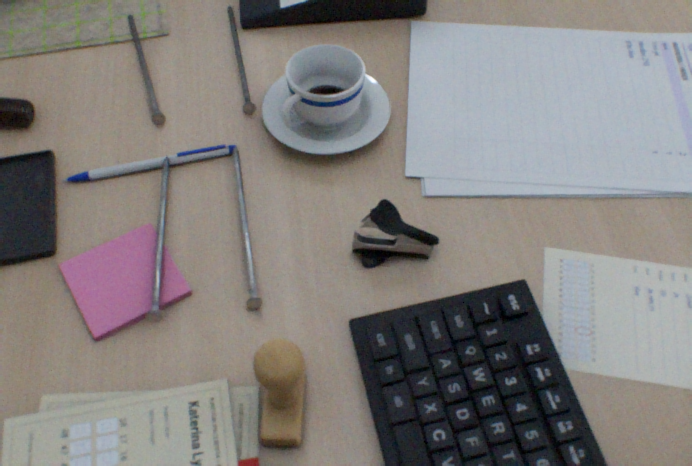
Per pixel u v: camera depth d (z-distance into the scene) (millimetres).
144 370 535
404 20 778
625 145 668
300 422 495
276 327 557
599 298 573
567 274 587
